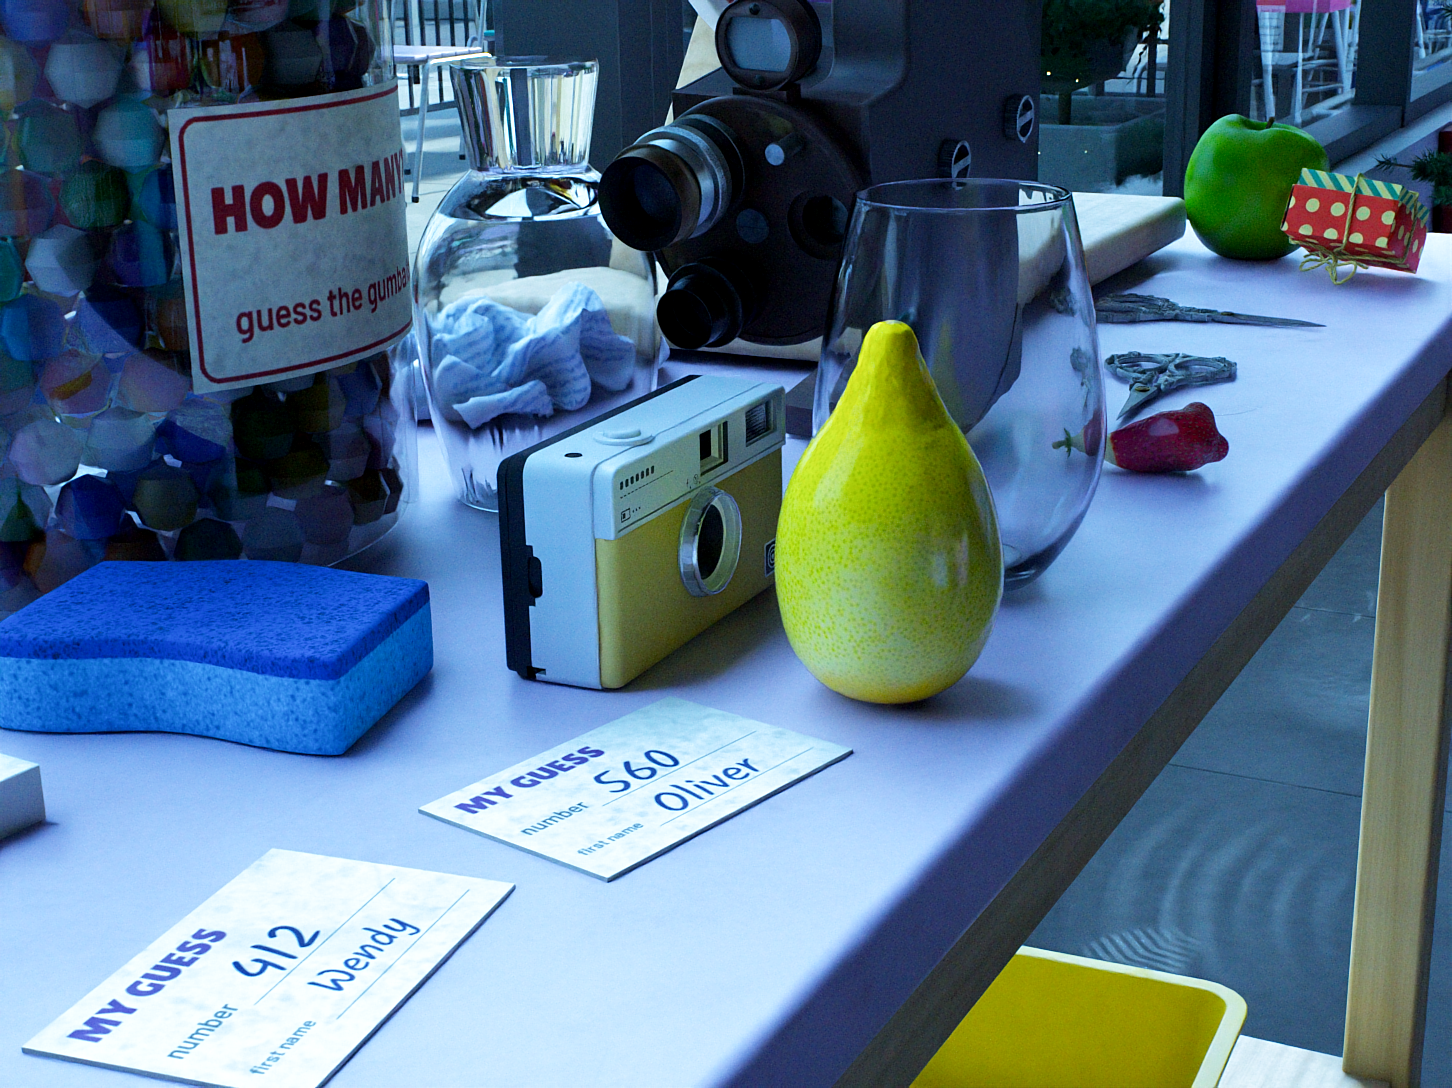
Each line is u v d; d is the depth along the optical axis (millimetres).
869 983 445
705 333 721
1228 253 1180
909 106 716
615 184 687
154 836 492
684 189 673
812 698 566
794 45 684
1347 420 840
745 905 453
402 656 566
